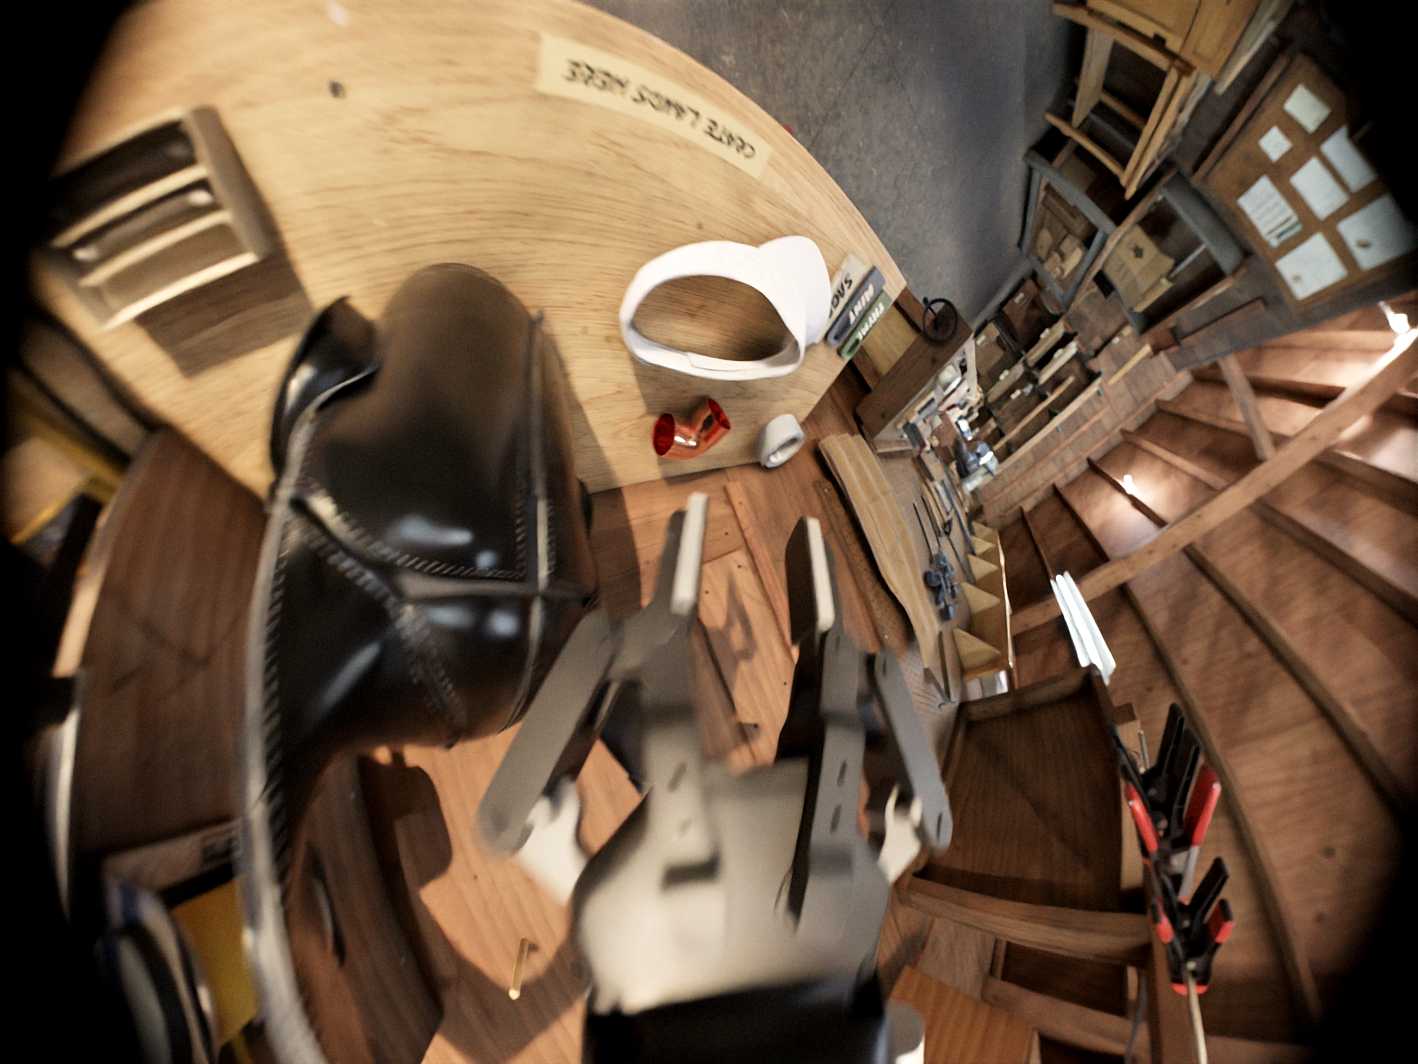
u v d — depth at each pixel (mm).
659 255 195
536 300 165
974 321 2240
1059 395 1787
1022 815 260
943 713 647
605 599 389
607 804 264
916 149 597
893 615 689
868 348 1339
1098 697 232
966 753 580
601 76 62
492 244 108
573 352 229
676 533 86
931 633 692
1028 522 2267
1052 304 1525
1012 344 2234
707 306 267
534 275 148
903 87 367
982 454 2094
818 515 724
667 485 530
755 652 464
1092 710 251
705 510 89
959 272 1423
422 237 67
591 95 69
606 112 82
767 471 692
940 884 266
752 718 408
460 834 141
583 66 53
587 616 60
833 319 352
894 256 1196
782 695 451
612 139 99
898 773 53
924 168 680
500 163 72
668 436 417
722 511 569
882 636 636
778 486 689
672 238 186
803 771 51
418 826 110
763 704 428
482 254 107
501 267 125
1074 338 1271
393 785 110
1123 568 671
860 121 514
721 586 487
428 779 146
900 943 260
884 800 52
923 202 860
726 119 112
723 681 421
